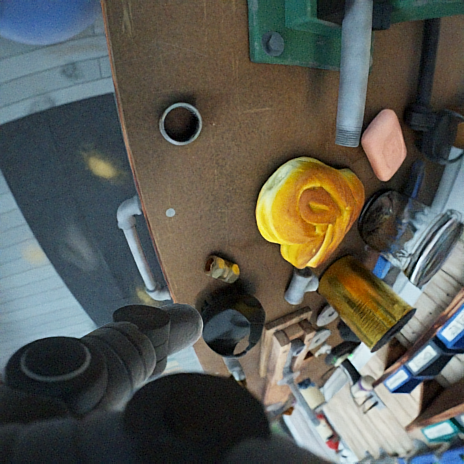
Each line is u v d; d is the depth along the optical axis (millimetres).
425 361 344
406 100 239
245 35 143
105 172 904
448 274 420
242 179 216
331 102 204
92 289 1188
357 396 596
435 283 456
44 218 876
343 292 326
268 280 318
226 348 280
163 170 182
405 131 270
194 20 125
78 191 892
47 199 843
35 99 625
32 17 388
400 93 229
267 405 768
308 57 157
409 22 174
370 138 224
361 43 112
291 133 208
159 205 197
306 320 400
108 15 102
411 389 443
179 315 97
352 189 225
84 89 693
